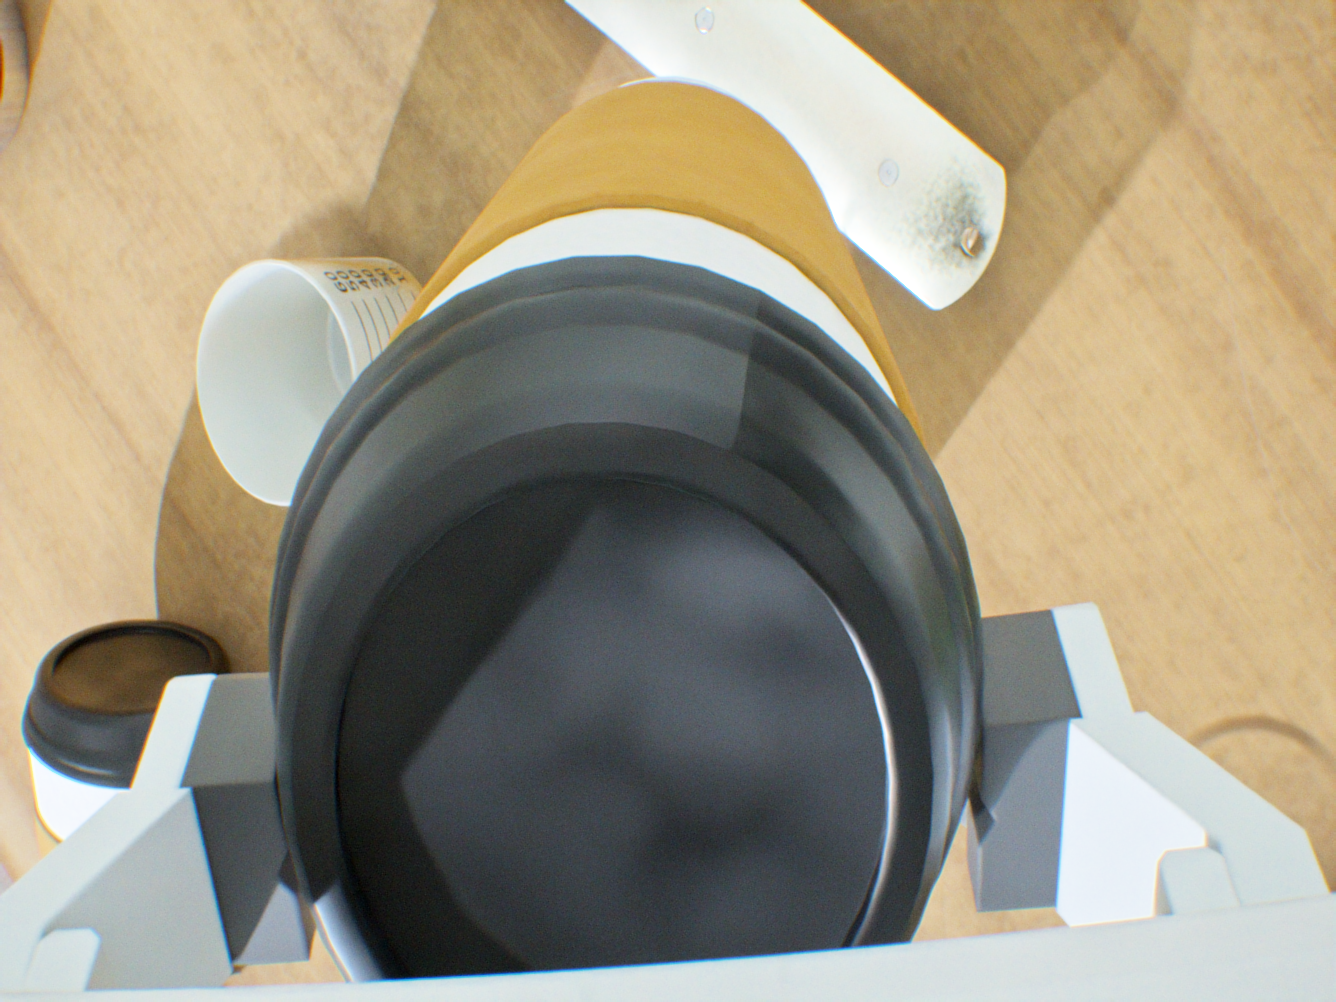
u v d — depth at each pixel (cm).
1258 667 38.8
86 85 47.2
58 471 49.9
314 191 45.2
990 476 40.3
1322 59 35.9
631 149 16.8
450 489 12.5
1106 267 38.5
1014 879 15.3
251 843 15.0
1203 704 39.4
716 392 12.5
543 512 12.8
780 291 14.1
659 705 13.3
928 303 37.7
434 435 12.6
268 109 45.3
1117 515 39.4
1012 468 40.1
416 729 13.5
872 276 40.4
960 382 40.1
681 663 13.2
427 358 13.1
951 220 37.2
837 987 11.1
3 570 51.4
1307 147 36.4
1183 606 39.2
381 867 13.9
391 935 14.1
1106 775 14.1
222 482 47.9
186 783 14.8
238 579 48.3
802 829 13.7
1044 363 39.4
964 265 37.2
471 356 13.0
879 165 37.5
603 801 13.7
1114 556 39.6
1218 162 37.1
